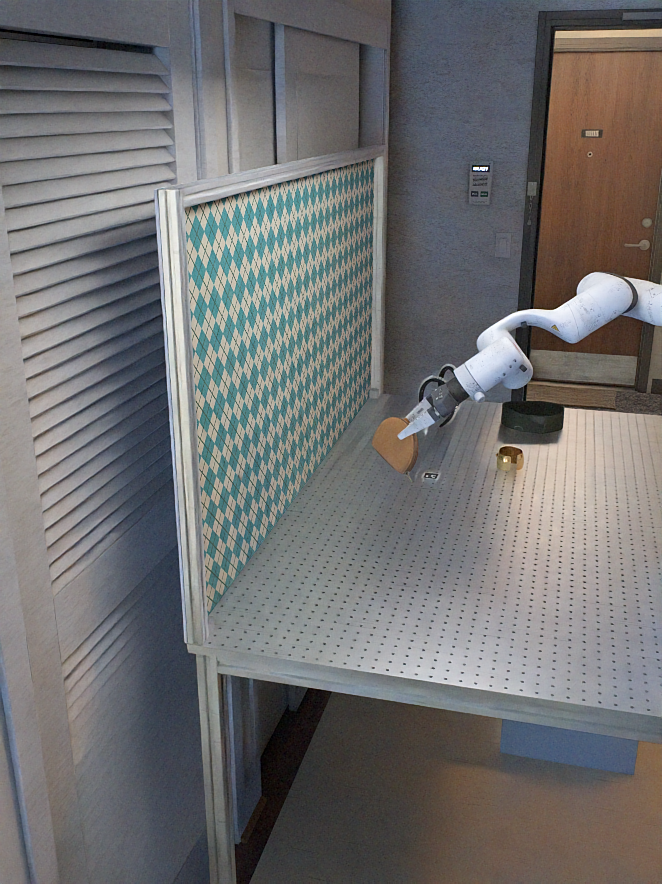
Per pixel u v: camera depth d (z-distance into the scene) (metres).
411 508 2.178
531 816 2.151
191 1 1.667
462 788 2.239
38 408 1.336
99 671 1.587
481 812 2.163
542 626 1.688
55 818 1.480
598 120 5.632
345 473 2.383
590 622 1.701
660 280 5.792
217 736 1.703
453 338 4.452
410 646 1.626
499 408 2.890
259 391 1.897
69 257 1.371
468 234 4.263
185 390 1.459
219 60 1.814
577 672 1.552
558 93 5.641
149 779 1.842
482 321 4.385
